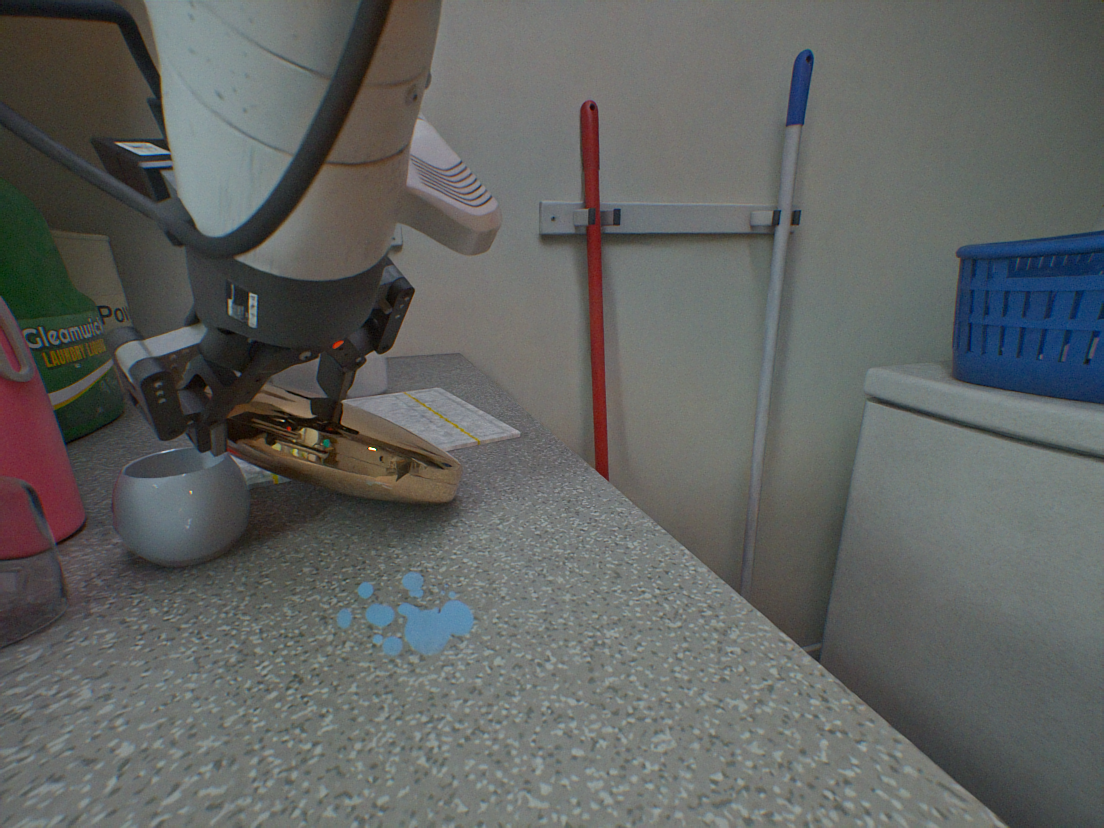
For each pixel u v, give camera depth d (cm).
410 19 15.6
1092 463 84.6
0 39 71.5
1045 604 91.6
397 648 27.1
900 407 110.5
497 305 96.6
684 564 34.2
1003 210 126.8
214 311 23.6
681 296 107.7
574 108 91.4
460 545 36.2
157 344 24.4
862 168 112.4
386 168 19.4
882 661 118.4
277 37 14.9
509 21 84.9
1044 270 109.6
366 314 26.2
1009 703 98.7
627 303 104.4
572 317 101.7
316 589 31.8
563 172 93.7
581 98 91.3
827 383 125.9
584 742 22.2
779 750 22.0
